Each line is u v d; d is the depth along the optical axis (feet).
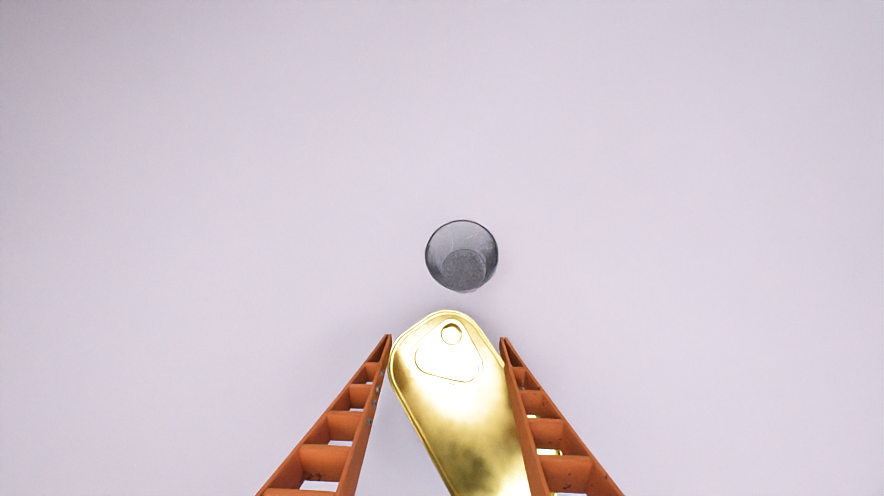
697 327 0.754
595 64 1.028
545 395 0.439
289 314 0.887
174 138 1.149
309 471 0.369
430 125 1.031
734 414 0.692
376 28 1.202
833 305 0.734
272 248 0.959
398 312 0.851
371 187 0.984
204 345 0.888
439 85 1.079
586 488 0.359
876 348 0.698
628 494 0.671
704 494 0.656
